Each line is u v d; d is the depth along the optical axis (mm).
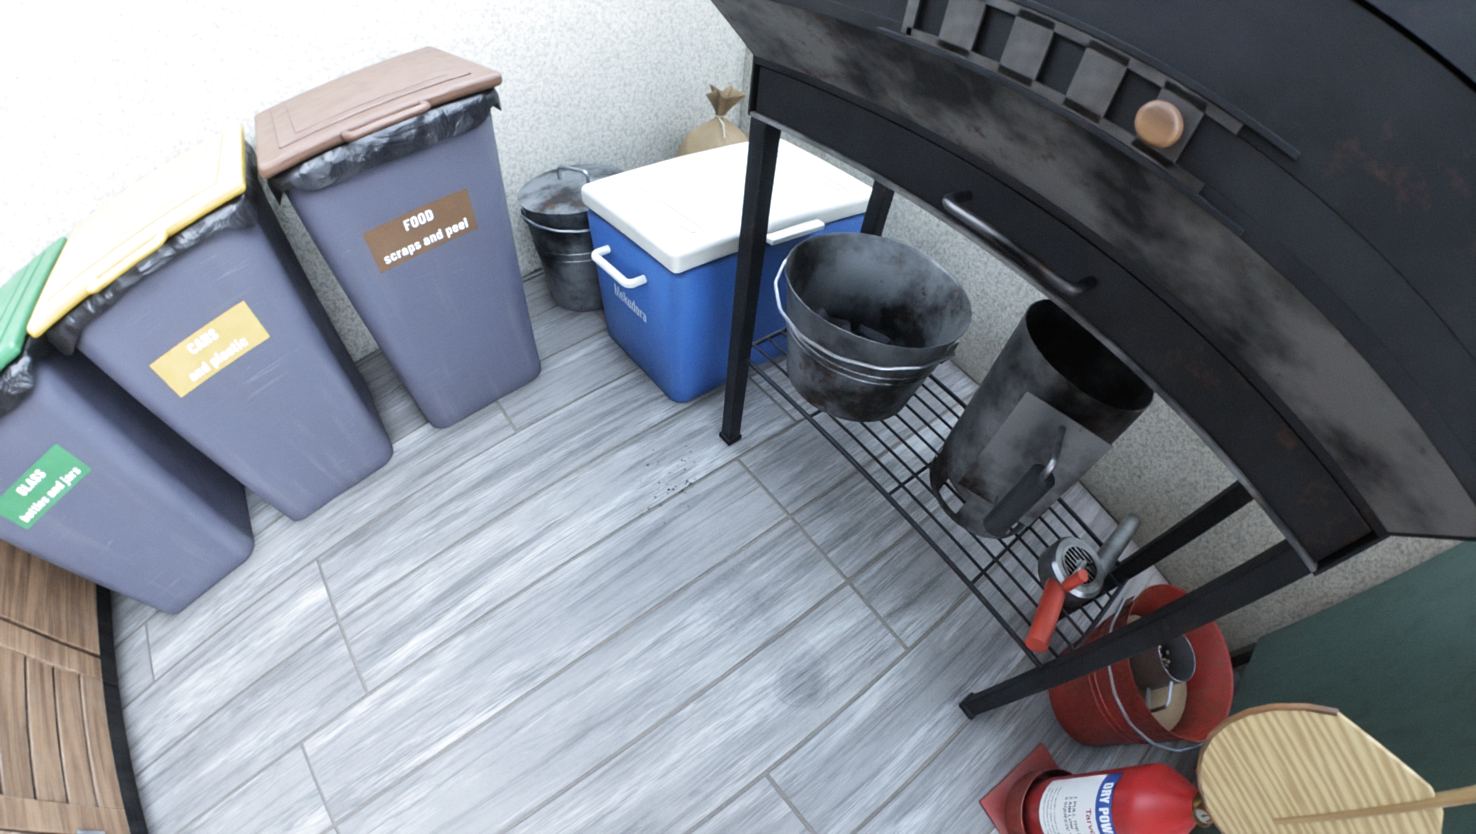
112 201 384
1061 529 918
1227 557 742
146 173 435
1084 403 417
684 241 677
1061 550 602
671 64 884
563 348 1033
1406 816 157
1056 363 548
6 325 277
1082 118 183
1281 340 184
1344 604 529
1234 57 110
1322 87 89
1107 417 419
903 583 848
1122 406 485
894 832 681
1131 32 137
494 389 935
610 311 965
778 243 733
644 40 804
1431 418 115
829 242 660
